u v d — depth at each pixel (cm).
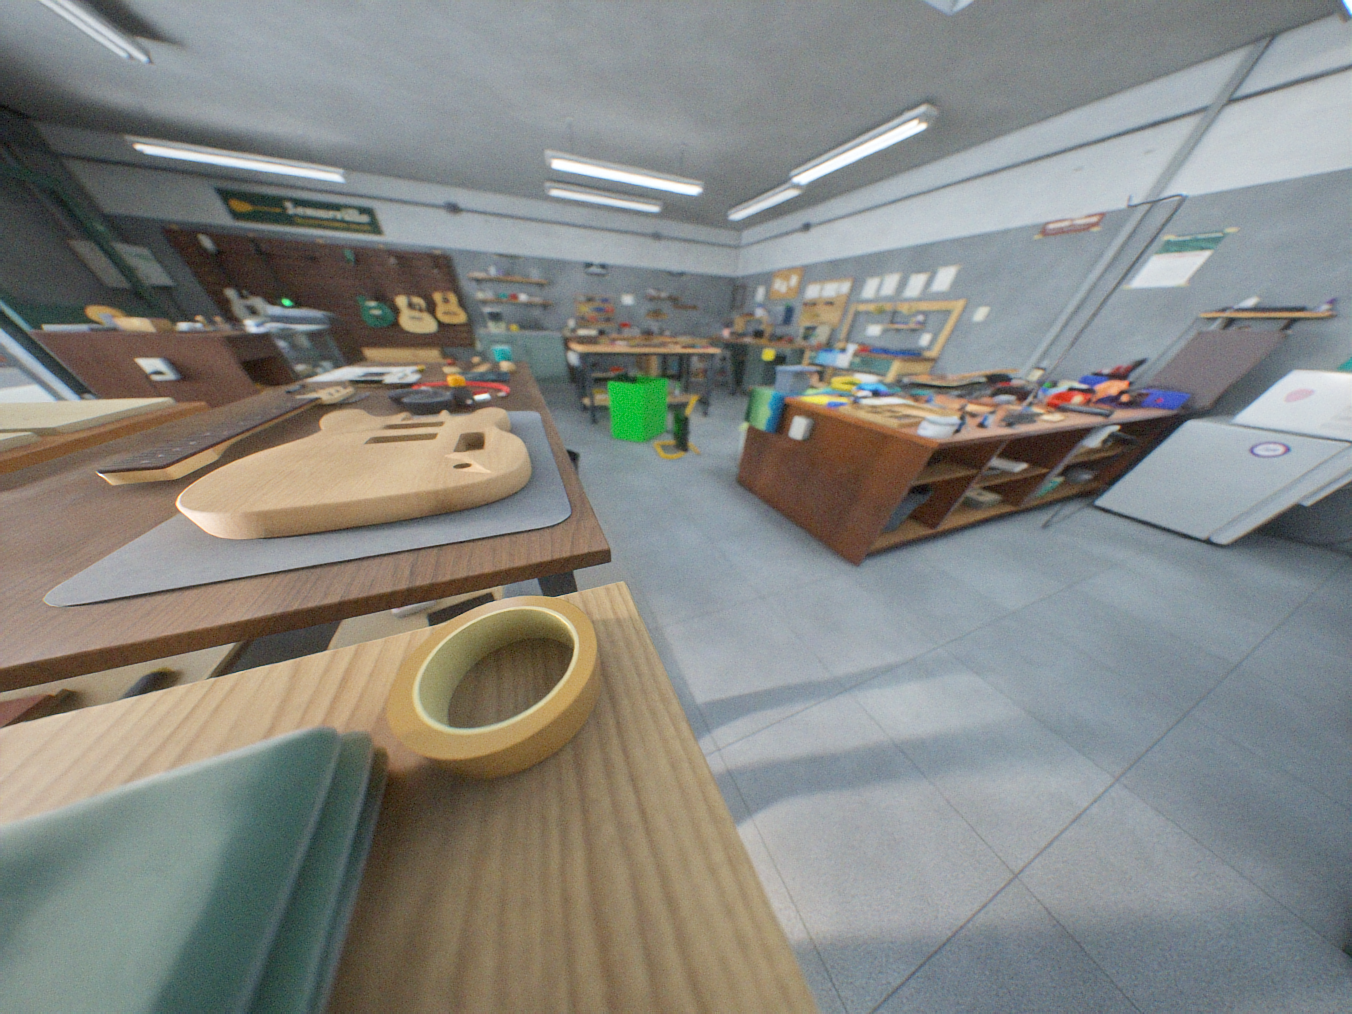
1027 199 232.7
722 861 14.8
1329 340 156.6
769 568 138.7
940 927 56.4
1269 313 161.3
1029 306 243.5
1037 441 159.1
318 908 11.3
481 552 33.4
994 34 157.8
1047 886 61.0
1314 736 86.4
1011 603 125.6
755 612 117.1
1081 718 88.4
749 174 313.2
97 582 27.7
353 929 12.8
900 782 74.4
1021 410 113.1
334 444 48.0
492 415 65.2
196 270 339.6
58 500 39.2
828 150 265.7
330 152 303.2
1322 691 97.9
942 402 156.0
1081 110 204.4
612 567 135.7
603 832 15.4
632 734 19.2
